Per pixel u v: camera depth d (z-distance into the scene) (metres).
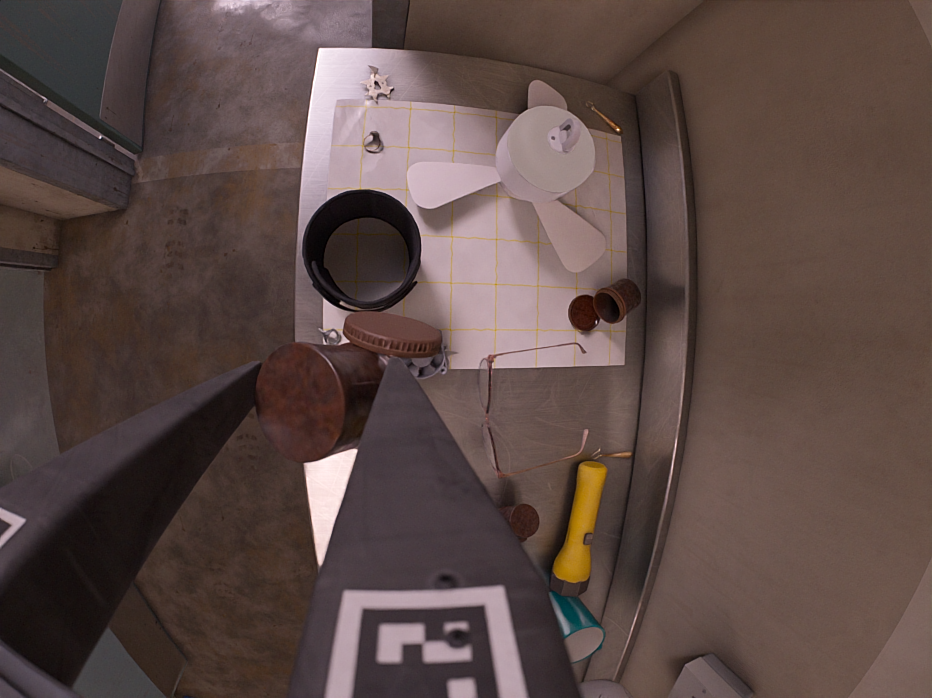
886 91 0.128
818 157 0.217
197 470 0.085
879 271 0.177
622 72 0.486
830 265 0.225
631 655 0.448
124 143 0.901
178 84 1.013
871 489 0.175
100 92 0.690
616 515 0.497
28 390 0.962
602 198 0.445
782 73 0.226
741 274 0.331
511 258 0.427
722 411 0.359
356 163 0.381
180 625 1.191
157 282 1.094
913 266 0.146
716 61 0.304
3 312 0.893
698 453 0.392
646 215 0.458
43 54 0.387
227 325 1.170
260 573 1.263
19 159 0.459
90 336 1.038
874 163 0.163
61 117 0.570
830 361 0.229
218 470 1.201
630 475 0.494
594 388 0.467
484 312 0.427
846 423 0.209
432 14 0.390
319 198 0.378
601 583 0.509
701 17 0.301
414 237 0.332
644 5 0.327
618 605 0.482
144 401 1.116
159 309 1.105
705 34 0.305
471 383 0.432
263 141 1.129
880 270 0.176
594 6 0.350
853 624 0.150
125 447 0.062
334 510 0.412
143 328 1.095
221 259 1.144
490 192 0.415
